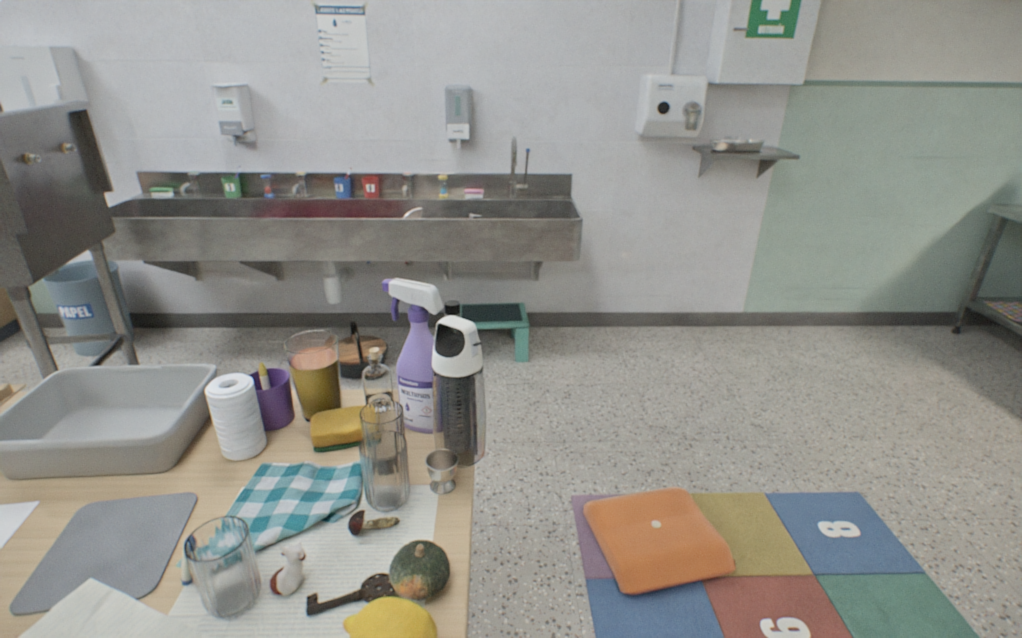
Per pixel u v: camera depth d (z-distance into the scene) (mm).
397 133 2497
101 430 949
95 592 665
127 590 669
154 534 746
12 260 1605
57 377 971
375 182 2506
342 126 2477
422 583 642
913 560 1582
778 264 2823
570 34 2344
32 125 1680
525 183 2549
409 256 2284
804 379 2478
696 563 1494
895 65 2433
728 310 2928
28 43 2302
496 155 2550
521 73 2404
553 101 2457
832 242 2780
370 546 736
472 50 2360
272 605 657
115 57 2333
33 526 761
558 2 2292
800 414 2236
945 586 1515
